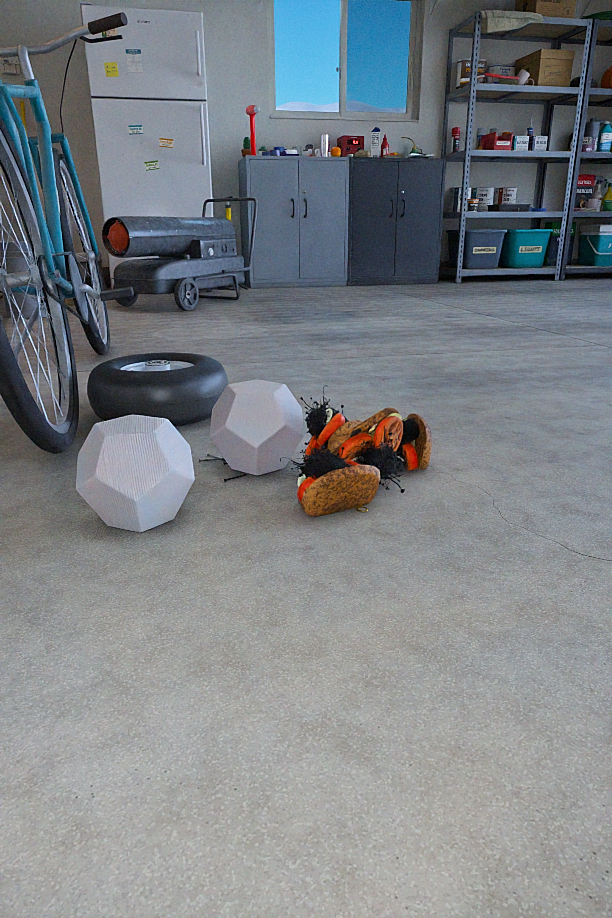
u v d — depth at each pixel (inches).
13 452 49.78
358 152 182.93
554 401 63.16
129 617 28.48
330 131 191.03
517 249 199.86
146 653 26.05
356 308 137.48
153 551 34.30
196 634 27.25
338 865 17.32
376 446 40.89
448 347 92.01
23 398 38.89
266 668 25.11
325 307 139.62
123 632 27.42
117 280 135.04
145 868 17.28
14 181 51.80
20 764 20.68
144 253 131.39
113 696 23.66
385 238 187.86
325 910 16.18
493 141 186.40
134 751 21.16
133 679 24.55
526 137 191.02
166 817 18.78
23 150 50.48
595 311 129.76
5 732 22.00
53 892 16.67
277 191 176.93
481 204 201.04
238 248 196.86
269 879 16.97
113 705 23.22
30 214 54.30
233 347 93.25
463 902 16.35
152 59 150.72
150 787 19.79
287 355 87.07
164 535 36.09
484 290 174.54
